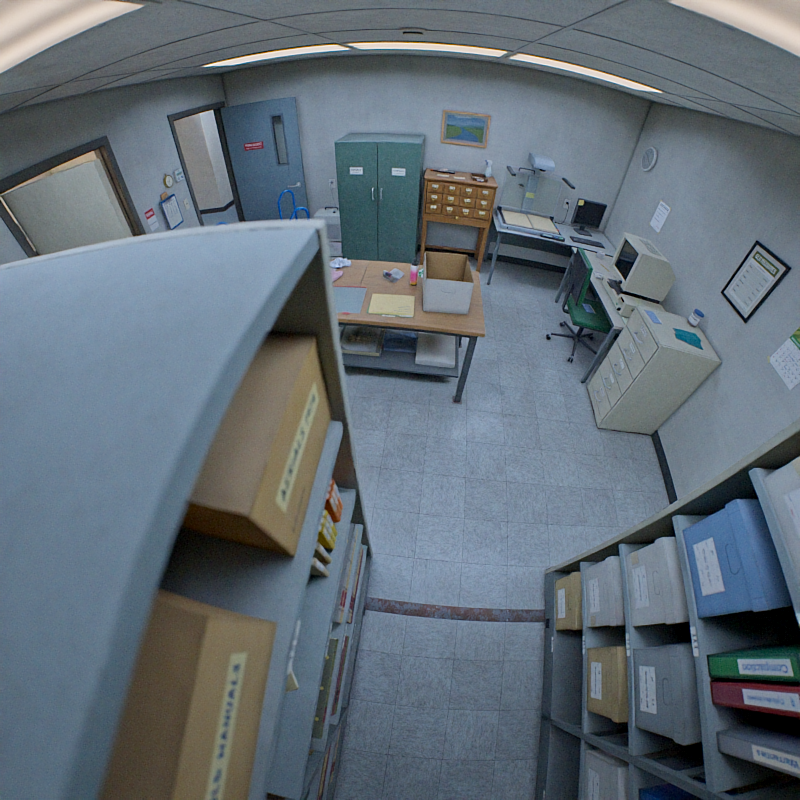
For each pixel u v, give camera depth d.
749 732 0.442
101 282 0.321
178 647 0.238
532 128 2.675
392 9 0.749
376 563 1.974
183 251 0.348
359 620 1.650
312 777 0.611
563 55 1.215
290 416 0.449
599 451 2.450
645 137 2.311
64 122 1.219
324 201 3.760
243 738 0.302
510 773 1.205
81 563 0.138
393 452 2.440
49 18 0.323
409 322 2.099
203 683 0.238
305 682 0.661
